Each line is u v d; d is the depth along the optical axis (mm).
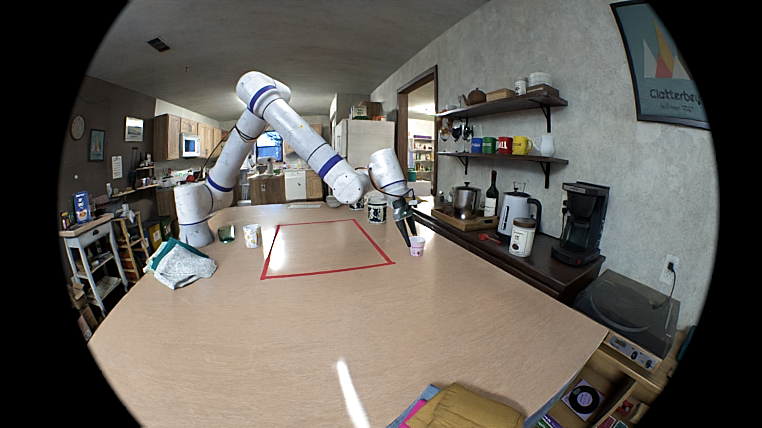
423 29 1697
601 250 733
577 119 805
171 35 948
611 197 684
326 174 729
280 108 702
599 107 671
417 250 856
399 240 1032
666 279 377
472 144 1377
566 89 822
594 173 763
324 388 300
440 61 1864
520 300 540
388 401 282
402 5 1321
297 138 709
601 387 478
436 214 1383
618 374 455
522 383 280
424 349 405
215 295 512
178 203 749
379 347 412
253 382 278
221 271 650
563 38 728
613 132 631
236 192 5291
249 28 1364
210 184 901
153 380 172
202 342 331
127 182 1683
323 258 829
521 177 1218
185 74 1805
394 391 303
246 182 4973
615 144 633
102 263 882
